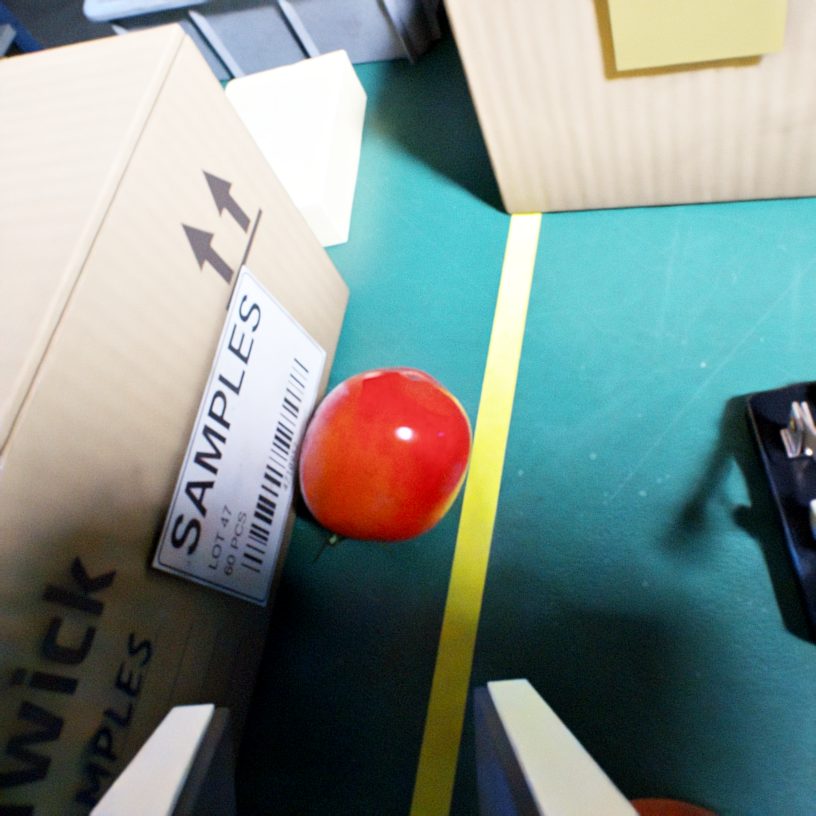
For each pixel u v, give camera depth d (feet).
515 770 0.248
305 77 1.215
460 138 1.166
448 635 0.814
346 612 0.869
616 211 0.997
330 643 0.859
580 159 0.926
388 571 0.874
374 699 0.812
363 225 1.153
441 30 1.307
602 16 0.750
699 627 0.732
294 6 1.251
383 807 0.758
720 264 0.906
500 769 0.254
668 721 0.705
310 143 1.132
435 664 0.806
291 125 1.169
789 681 0.686
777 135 0.828
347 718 0.812
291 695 0.847
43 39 7.482
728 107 0.809
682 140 0.864
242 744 0.840
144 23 1.374
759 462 0.774
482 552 0.844
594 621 0.769
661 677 0.724
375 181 1.189
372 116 1.265
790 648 0.697
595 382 0.892
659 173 0.918
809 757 0.655
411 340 1.018
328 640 0.861
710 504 0.782
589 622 0.770
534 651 0.776
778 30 0.705
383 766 0.776
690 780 0.677
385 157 1.206
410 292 1.058
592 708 0.733
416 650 0.820
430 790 0.749
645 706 0.717
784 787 0.651
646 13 0.722
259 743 0.834
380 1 1.199
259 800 0.805
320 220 1.105
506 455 0.890
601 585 0.783
